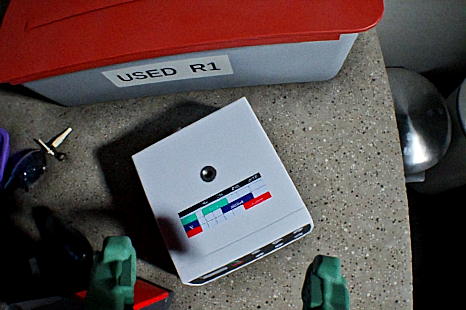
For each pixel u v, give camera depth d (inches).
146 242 12.74
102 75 11.99
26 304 10.20
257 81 13.17
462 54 29.23
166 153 11.30
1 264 13.69
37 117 15.66
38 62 10.49
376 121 12.43
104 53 9.91
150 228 12.88
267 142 10.79
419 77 27.10
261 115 13.38
